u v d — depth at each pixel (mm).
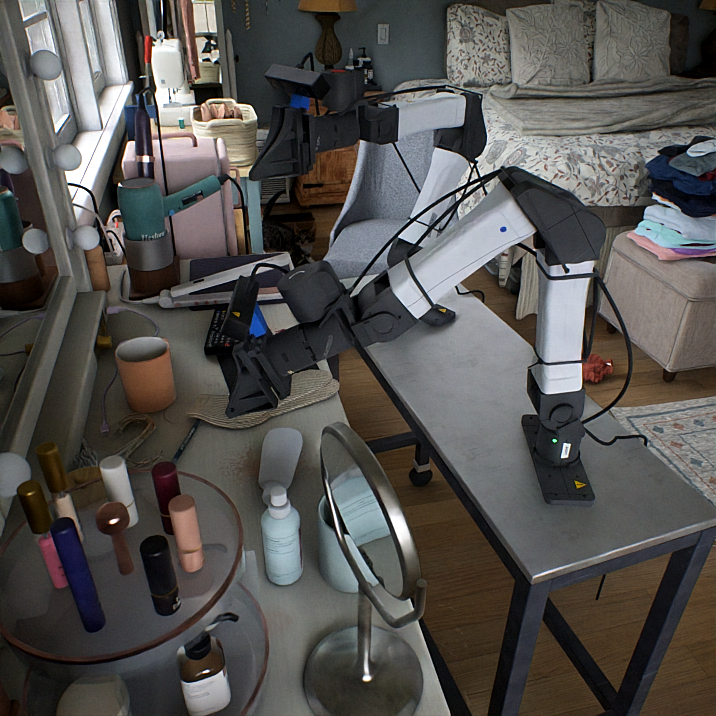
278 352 836
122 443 952
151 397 999
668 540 875
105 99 2630
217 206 1524
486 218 754
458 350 1264
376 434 2183
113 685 572
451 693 1207
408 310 802
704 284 2196
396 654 655
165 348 1020
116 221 1826
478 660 1486
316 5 3583
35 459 853
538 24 3687
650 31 3813
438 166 1295
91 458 805
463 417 1081
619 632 1551
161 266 1329
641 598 1634
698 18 4459
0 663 657
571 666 1476
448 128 1287
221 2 3765
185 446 938
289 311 1308
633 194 2609
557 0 4050
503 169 786
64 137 1931
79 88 2090
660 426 2225
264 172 1016
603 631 1553
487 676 1453
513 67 3719
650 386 2441
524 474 964
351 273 2268
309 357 837
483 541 1788
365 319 800
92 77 2106
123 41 3125
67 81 2062
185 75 2907
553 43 3703
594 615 1590
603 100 3385
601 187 2555
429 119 1191
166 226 1521
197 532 531
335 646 662
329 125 1046
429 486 1971
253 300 826
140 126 1346
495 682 971
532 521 884
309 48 4000
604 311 2709
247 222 2548
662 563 1729
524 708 1392
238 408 883
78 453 918
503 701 956
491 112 3247
